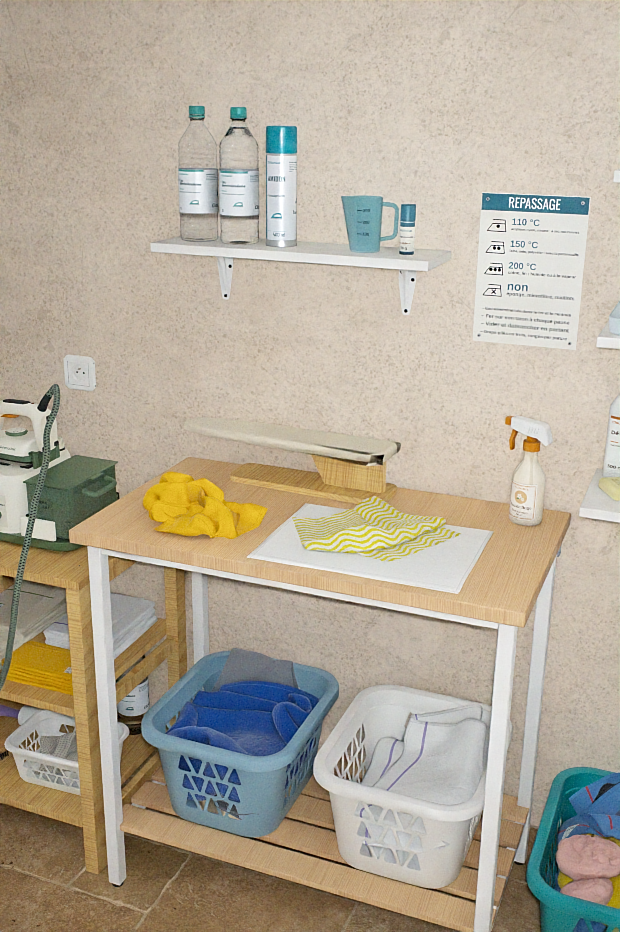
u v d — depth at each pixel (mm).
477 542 2004
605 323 2039
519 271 2068
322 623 2497
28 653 2392
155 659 2519
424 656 2418
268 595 2531
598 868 1991
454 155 2050
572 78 1928
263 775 2175
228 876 2385
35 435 2305
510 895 2338
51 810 2381
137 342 2454
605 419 2095
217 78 2185
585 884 1973
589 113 1935
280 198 2091
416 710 2389
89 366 2514
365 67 2064
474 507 2186
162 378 2458
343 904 2306
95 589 2103
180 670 2639
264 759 2136
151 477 2556
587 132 1946
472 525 2092
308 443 2211
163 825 2300
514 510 2090
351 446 2195
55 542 2259
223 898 2318
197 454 2486
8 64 2361
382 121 2083
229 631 2608
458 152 2046
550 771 2385
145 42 2221
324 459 2249
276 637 2560
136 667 2464
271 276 2275
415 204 2010
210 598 2599
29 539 2177
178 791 2280
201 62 2188
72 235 2433
